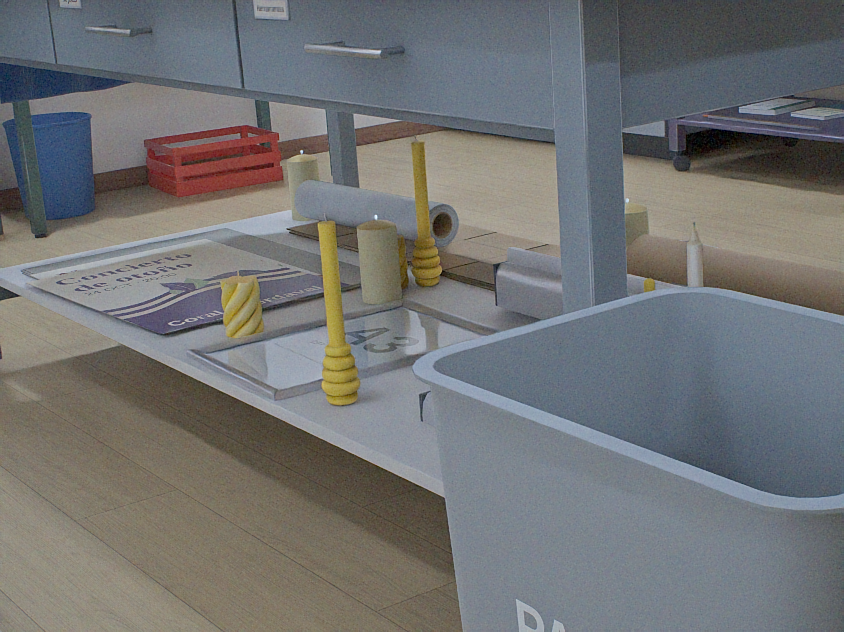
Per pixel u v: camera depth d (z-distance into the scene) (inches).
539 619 43.78
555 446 40.95
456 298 112.85
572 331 49.65
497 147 227.12
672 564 38.11
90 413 120.86
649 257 107.84
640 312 51.25
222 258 129.25
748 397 50.88
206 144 207.47
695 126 205.57
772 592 35.42
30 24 105.92
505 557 44.47
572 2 58.47
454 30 65.44
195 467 107.57
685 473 36.27
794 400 49.20
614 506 39.47
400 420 87.90
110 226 191.52
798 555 34.77
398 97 70.12
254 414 117.67
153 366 131.92
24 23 106.81
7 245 184.94
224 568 90.95
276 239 136.83
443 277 119.17
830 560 34.77
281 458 108.02
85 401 123.91
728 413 51.79
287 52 77.59
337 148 149.39
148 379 128.40
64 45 101.71
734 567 36.20
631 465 38.44
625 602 40.16
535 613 43.88
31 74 134.32
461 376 47.32
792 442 49.60
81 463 110.07
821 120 187.51
